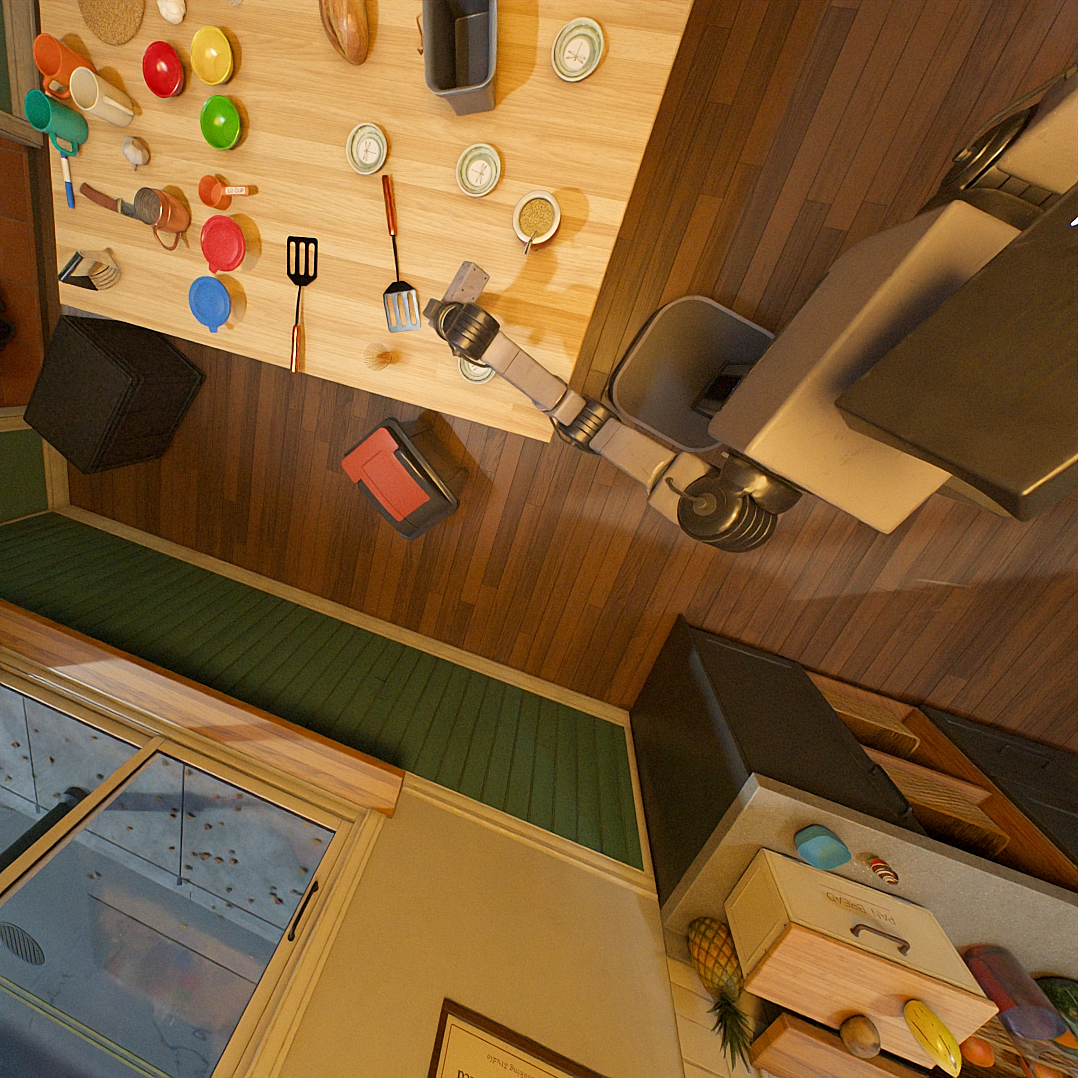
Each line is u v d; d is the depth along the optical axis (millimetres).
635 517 1944
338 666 2062
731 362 1466
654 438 1832
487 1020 1098
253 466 2355
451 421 2021
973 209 423
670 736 1729
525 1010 1142
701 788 1416
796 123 1450
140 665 1589
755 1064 1135
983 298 316
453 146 962
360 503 2261
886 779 1287
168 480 2524
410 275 1061
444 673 2182
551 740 1955
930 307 451
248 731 1543
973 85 1331
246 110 1044
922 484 496
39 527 2494
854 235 1495
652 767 1795
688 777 1511
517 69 896
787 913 1061
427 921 1264
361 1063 998
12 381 2595
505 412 1100
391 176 1009
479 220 991
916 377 331
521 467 2004
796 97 1432
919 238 443
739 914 1213
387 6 919
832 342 485
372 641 2273
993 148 448
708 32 1439
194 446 2411
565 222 952
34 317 2423
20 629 1695
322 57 974
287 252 1115
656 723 1888
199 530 2575
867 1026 1015
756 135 1483
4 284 2408
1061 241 295
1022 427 285
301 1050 995
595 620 2131
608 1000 1198
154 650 1899
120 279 1256
